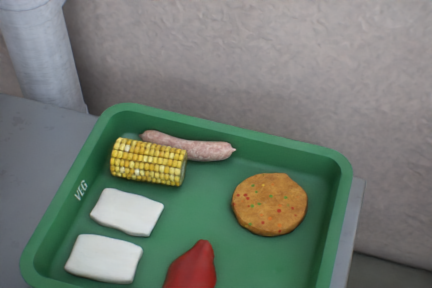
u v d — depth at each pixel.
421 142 0.946
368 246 1.182
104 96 1.081
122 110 0.837
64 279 0.729
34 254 0.707
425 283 1.158
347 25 0.828
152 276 0.731
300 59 0.893
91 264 0.728
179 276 0.709
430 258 1.153
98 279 0.722
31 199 0.800
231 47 0.914
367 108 0.926
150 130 0.834
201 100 1.017
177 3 0.883
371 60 0.859
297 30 0.857
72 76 0.958
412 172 0.999
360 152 0.999
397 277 1.165
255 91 0.966
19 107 0.894
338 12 0.818
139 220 0.763
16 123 0.876
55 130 0.869
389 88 0.886
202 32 0.909
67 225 0.761
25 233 0.770
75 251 0.739
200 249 0.731
